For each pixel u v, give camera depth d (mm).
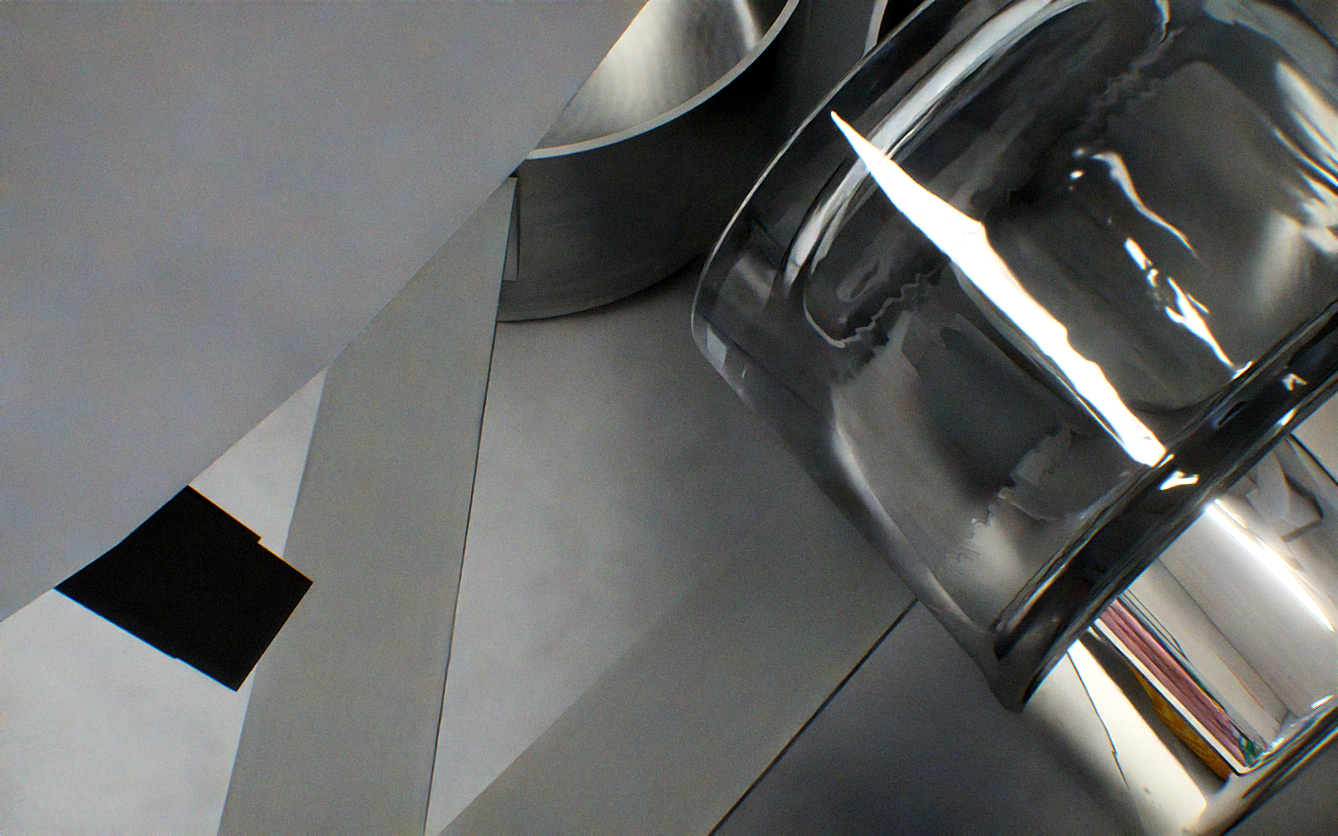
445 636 189
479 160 52
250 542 79
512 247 221
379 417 199
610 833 179
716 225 236
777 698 186
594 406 235
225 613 79
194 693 221
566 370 237
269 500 230
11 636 223
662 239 231
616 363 237
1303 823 220
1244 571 154
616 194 221
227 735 220
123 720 220
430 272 207
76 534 51
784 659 188
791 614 190
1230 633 155
